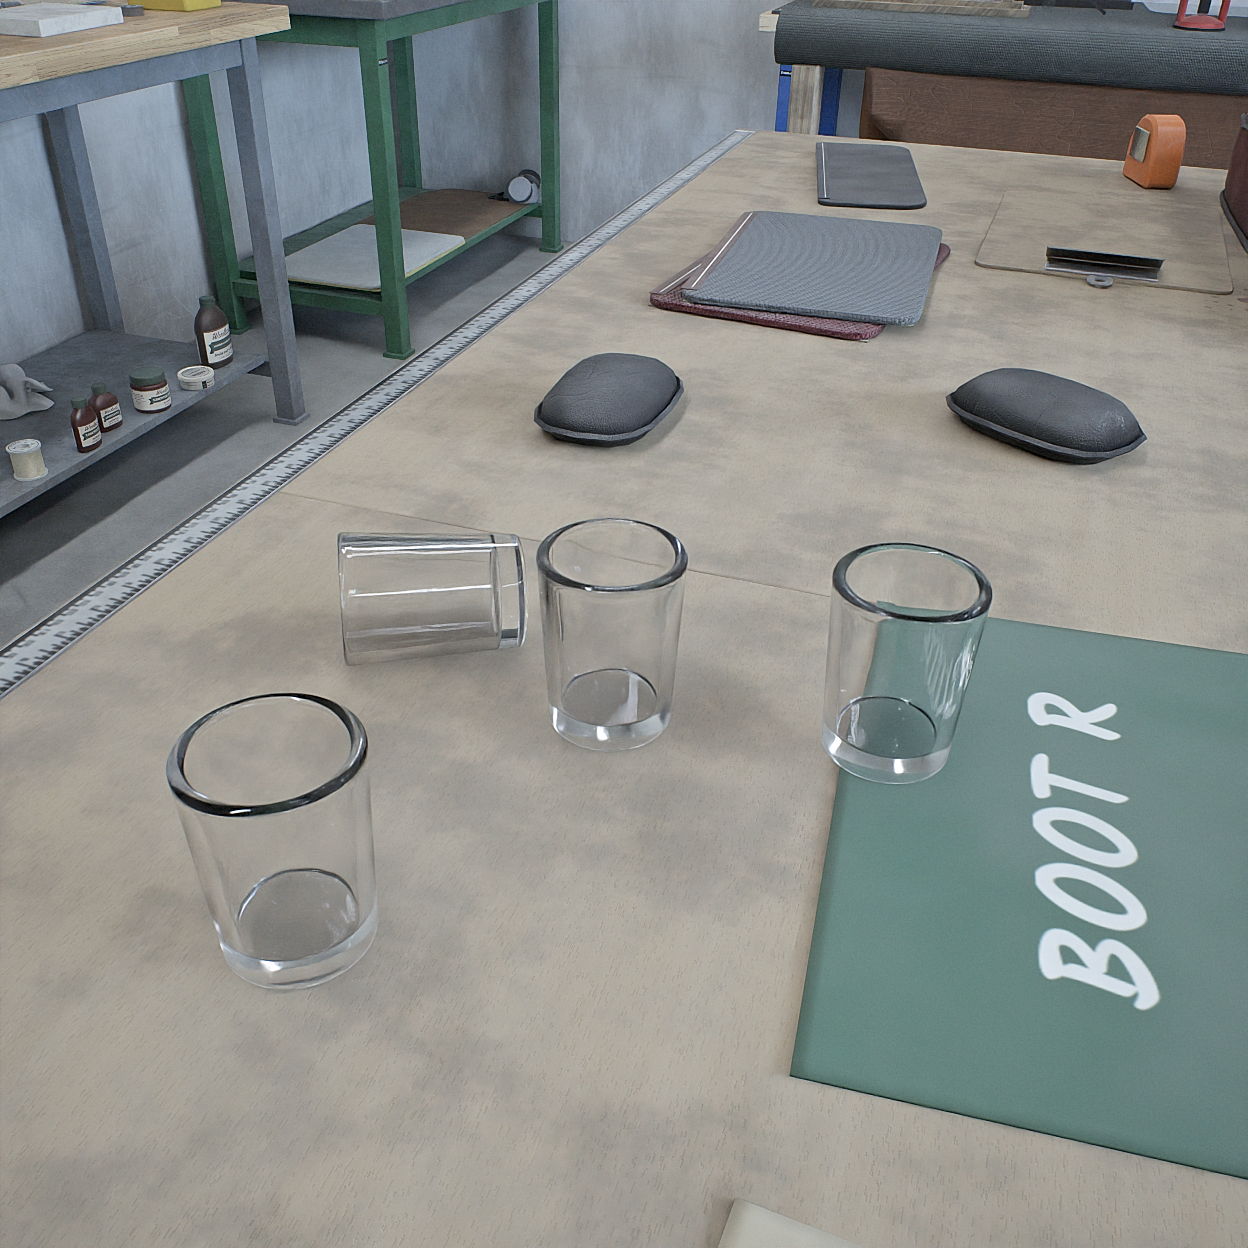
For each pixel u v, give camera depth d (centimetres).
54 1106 37.3
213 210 325.6
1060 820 49.0
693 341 95.8
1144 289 109.2
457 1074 38.5
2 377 254.7
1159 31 172.7
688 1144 36.6
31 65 190.9
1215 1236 34.4
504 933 43.5
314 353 332.1
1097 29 174.6
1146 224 127.1
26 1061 38.7
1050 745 53.1
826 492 73.7
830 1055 39.2
